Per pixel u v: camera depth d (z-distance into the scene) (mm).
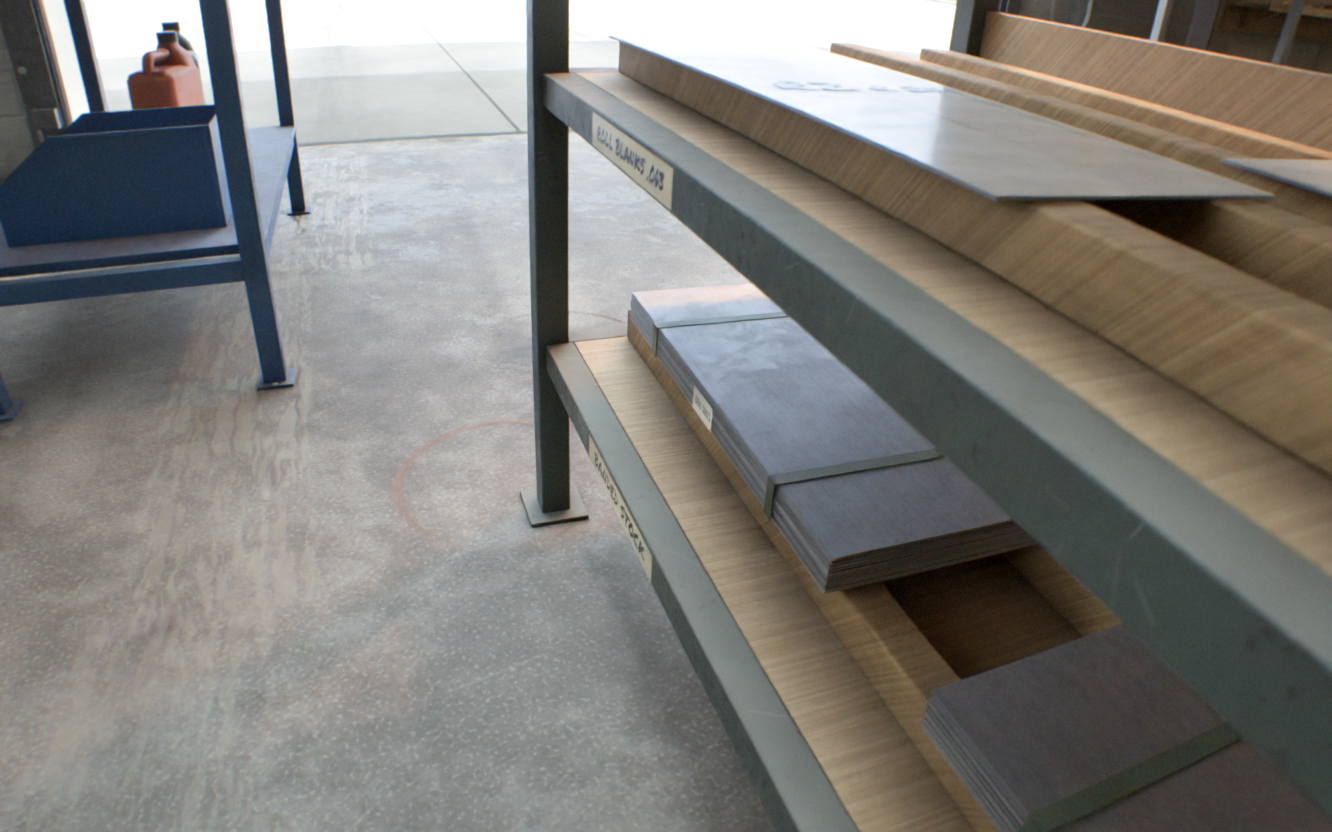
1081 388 287
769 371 828
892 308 341
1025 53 945
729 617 635
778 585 669
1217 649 201
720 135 619
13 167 2558
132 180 1313
